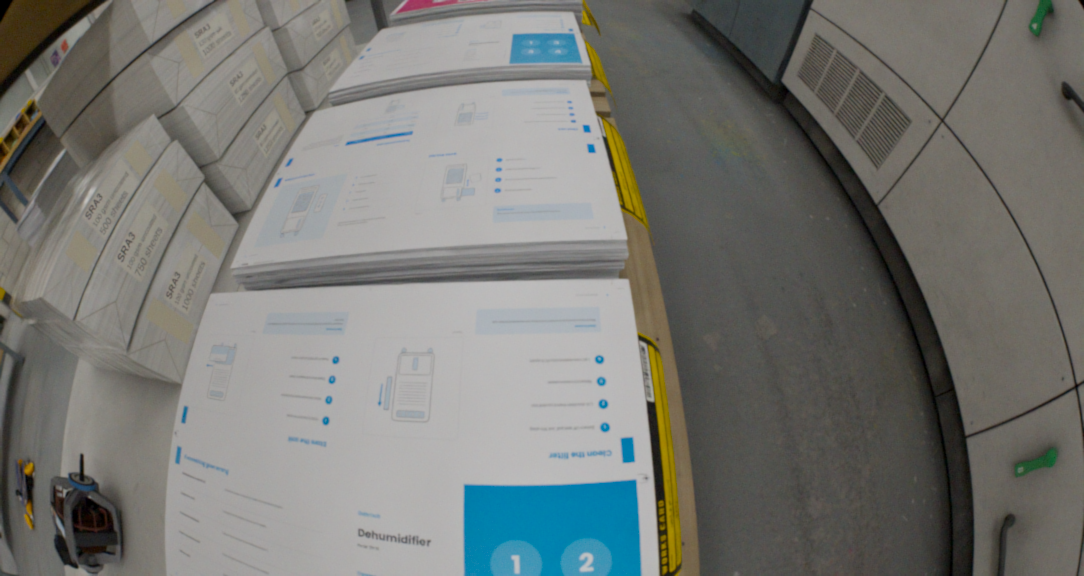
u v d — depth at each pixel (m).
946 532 0.371
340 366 0.258
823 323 0.646
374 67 0.512
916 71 0.416
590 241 0.330
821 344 0.623
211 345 0.262
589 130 0.411
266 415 0.235
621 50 1.231
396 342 0.269
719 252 0.729
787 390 0.579
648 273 0.533
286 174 0.389
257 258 0.322
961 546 0.301
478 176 0.369
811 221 0.790
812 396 0.571
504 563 0.195
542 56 0.502
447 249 0.329
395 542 0.198
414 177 0.371
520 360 0.264
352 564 0.187
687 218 0.773
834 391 0.572
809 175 0.886
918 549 0.375
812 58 0.799
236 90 0.422
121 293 0.251
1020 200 0.233
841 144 0.762
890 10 0.405
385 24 0.849
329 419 0.238
